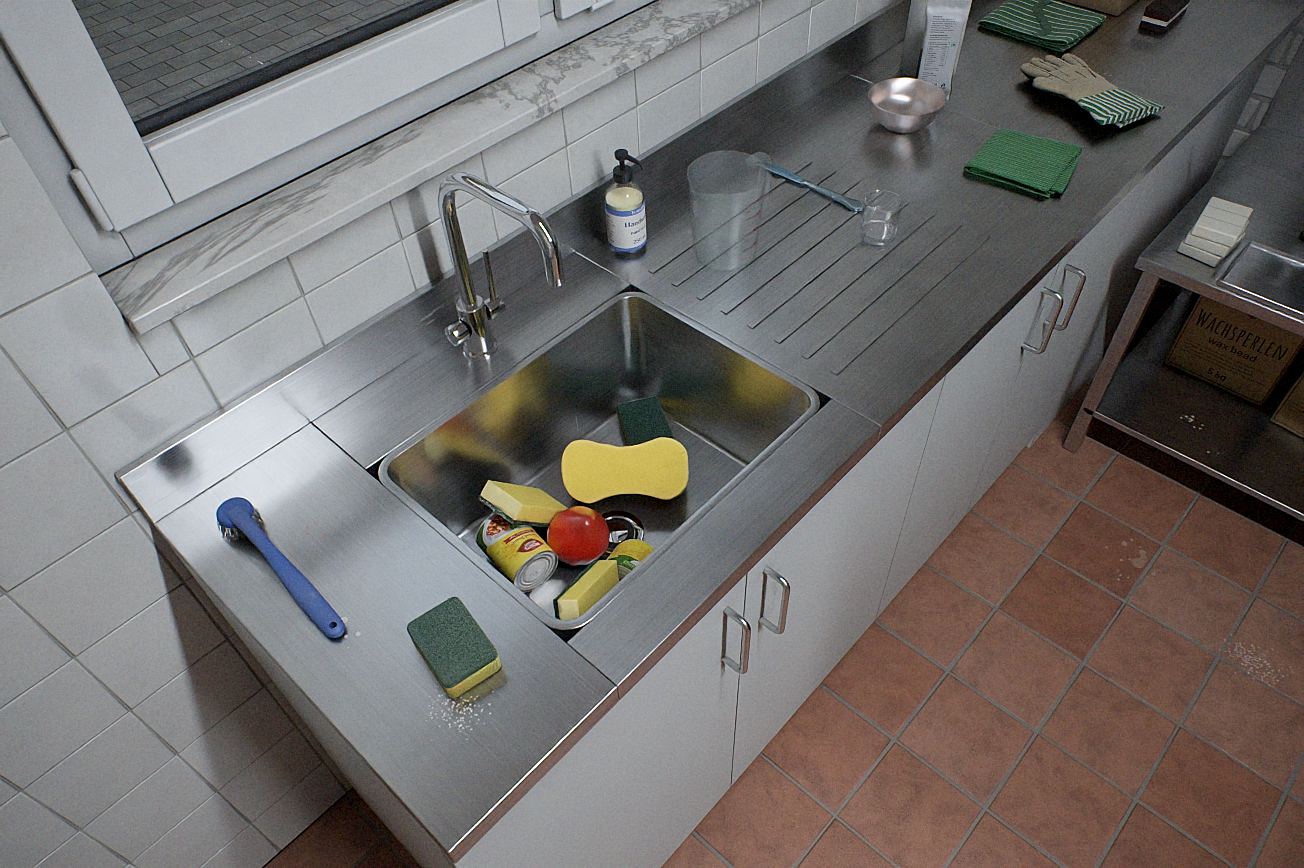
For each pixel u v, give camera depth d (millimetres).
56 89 880
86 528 1082
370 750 929
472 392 1266
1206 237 1805
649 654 991
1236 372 2186
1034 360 1800
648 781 1291
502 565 1285
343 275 1175
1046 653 1962
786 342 1312
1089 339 2196
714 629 1171
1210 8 1969
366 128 1177
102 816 1341
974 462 1865
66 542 1072
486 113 1231
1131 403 2221
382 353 1271
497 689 969
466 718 948
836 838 1723
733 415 1405
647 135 1483
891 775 1799
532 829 1047
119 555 1135
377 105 1149
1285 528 2156
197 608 1275
